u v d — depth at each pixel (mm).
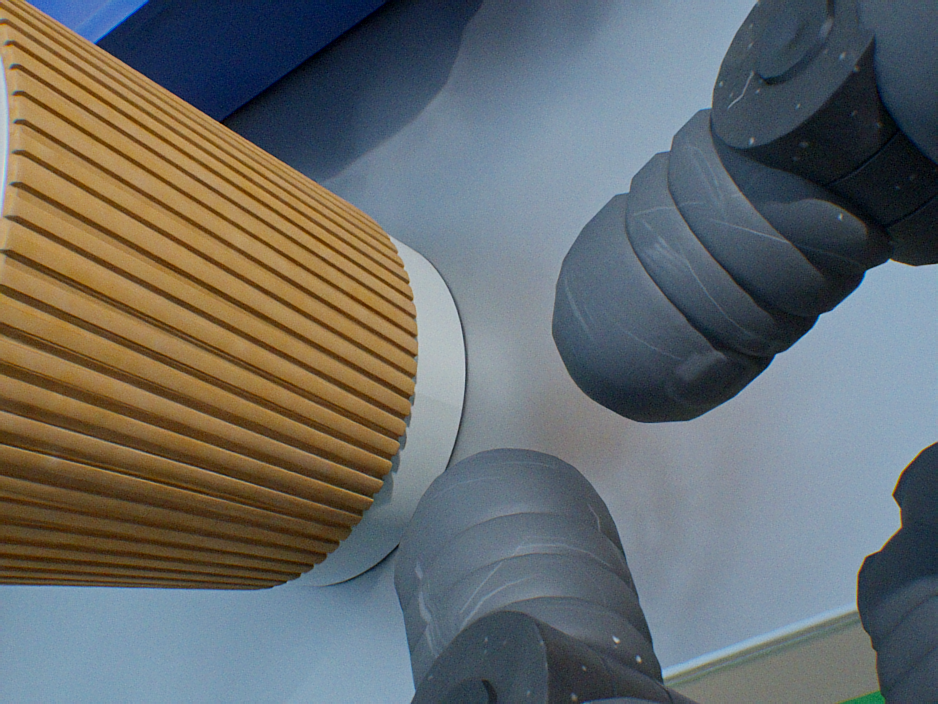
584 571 124
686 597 308
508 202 361
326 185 403
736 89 125
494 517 129
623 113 345
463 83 379
